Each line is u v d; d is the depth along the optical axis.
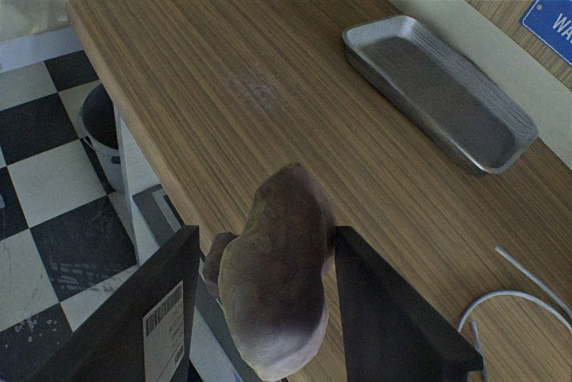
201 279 0.598
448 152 0.336
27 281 0.917
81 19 0.331
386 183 0.306
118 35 0.330
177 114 0.294
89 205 1.080
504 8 0.382
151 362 0.060
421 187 0.313
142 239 0.792
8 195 1.028
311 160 0.300
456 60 0.410
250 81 0.335
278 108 0.324
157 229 0.627
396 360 0.056
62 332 0.875
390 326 0.059
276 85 0.340
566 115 0.388
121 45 0.323
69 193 1.084
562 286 0.292
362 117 0.343
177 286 0.081
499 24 0.393
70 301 0.921
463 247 0.289
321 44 0.393
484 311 0.261
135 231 0.749
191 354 0.830
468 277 0.274
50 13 1.242
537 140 0.399
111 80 0.302
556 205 0.346
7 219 0.990
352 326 0.086
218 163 0.278
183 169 0.268
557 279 0.294
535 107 0.413
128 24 0.341
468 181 0.332
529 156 0.378
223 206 0.259
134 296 0.056
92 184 1.119
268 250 0.086
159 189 0.669
